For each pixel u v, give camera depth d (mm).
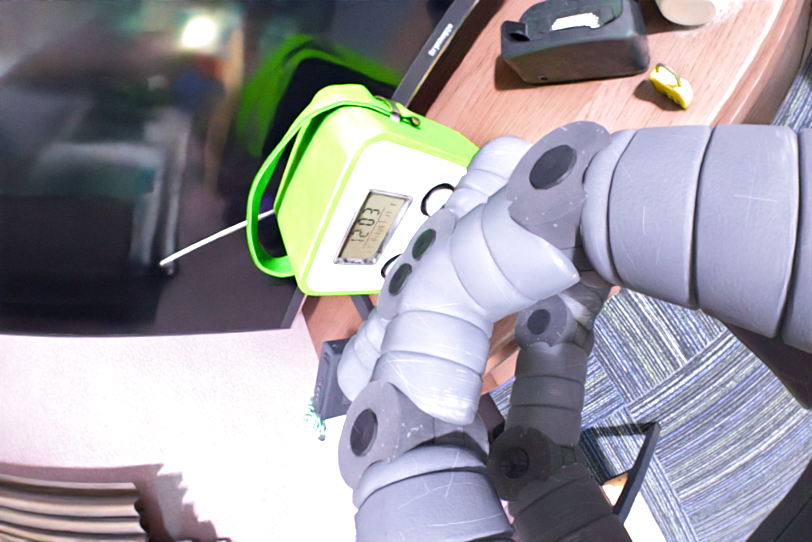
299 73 226
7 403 181
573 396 63
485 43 300
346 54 232
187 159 228
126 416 387
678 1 121
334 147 178
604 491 467
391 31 231
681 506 471
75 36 86
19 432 177
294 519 453
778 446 311
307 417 432
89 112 138
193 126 210
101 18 93
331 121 184
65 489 191
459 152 215
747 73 121
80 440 287
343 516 505
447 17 238
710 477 436
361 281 243
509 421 68
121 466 320
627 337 660
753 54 107
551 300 76
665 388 575
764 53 108
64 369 336
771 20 78
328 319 542
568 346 68
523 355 75
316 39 209
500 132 293
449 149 205
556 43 188
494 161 57
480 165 58
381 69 258
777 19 76
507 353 522
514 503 53
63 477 213
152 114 179
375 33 227
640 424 609
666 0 125
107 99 143
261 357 662
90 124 145
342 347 373
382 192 189
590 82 221
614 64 185
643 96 188
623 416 645
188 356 554
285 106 244
